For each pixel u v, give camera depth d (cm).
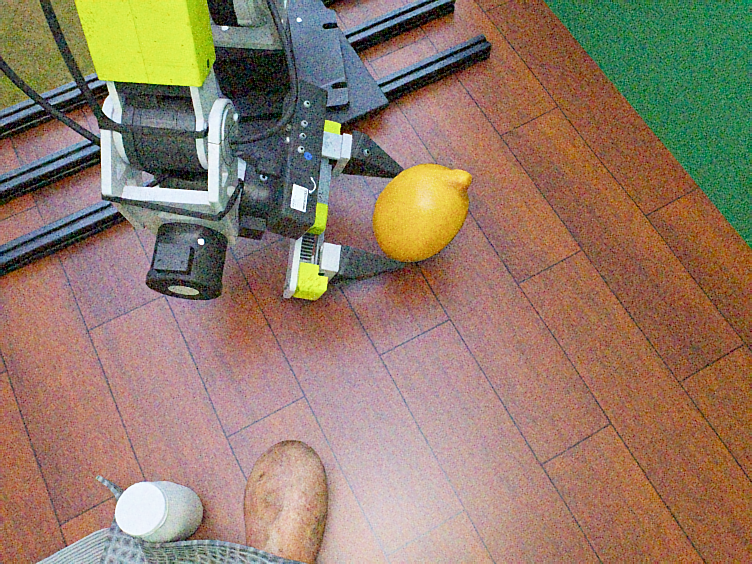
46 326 60.5
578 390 58.4
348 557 53.1
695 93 61.0
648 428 57.1
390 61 72.4
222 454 56.2
